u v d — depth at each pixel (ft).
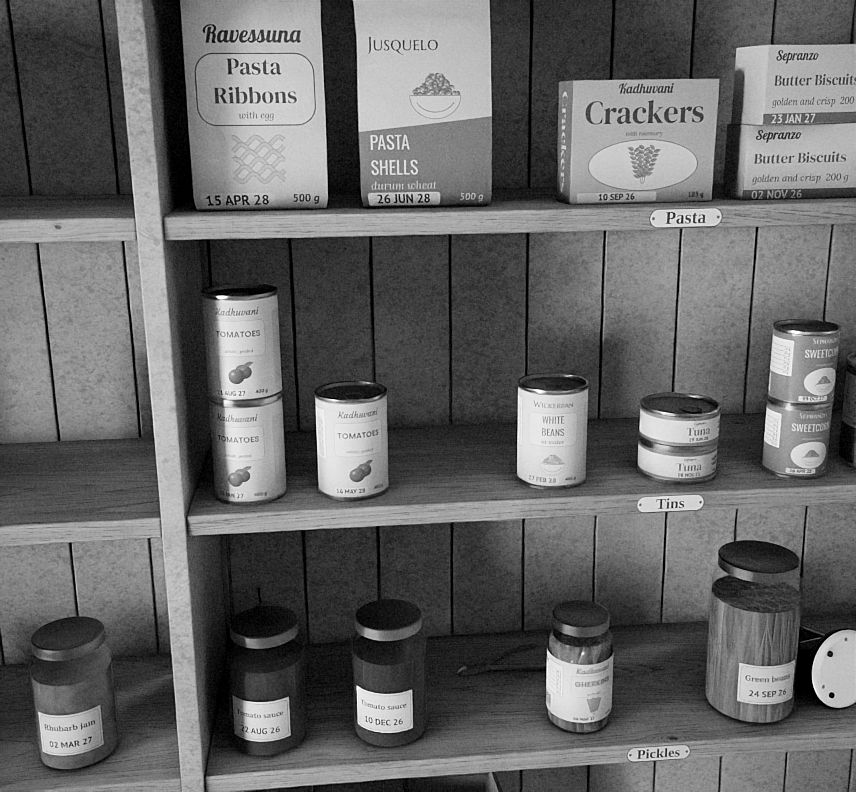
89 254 4.064
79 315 4.122
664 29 4.067
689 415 3.617
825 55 3.393
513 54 4.032
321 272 4.175
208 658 3.922
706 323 4.400
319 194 3.361
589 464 3.904
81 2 3.829
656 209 3.339
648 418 3.703
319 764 3.769
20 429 4.216
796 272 4.382
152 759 3.815
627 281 4.317
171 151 3.441
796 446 3.707
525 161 4.144
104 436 4.260
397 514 3.525
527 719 4.025
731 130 3.591
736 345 4.440
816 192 3.529
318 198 3.363
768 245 4.339
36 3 3.815
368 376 4.308
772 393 3.740
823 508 4.686
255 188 3.332
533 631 4.687
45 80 3.885
